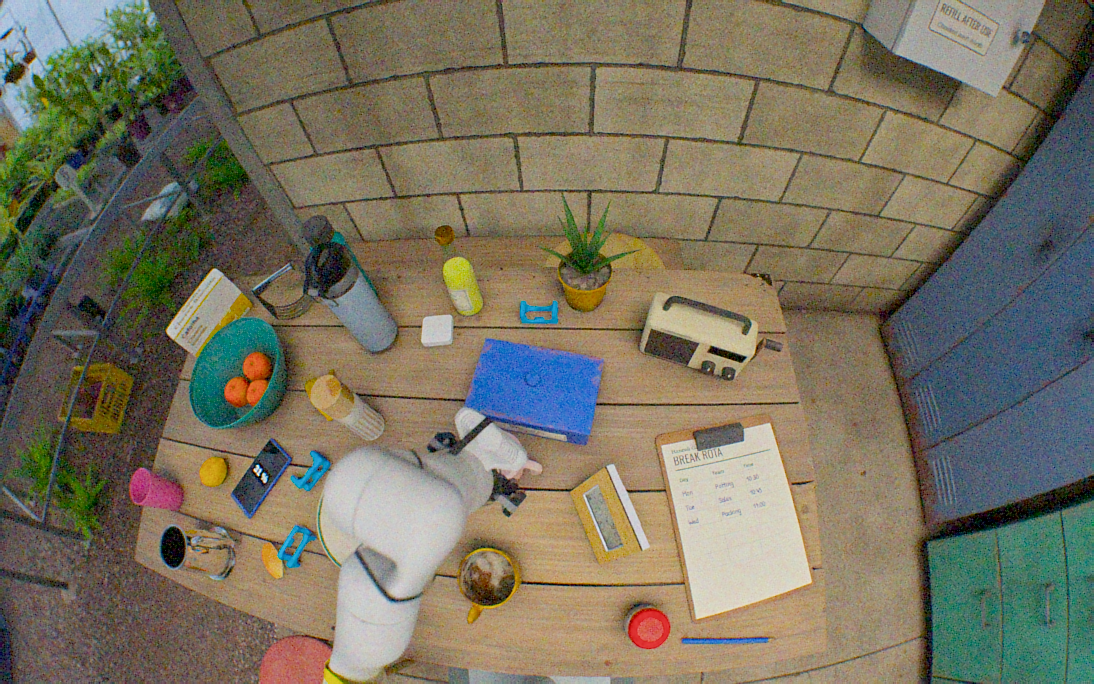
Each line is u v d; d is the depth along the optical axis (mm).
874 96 775
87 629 921
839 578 1131
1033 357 743
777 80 805
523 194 1203
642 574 583
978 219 1034
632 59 812
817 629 509
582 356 684
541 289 845
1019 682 446
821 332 1606
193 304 721
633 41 772
